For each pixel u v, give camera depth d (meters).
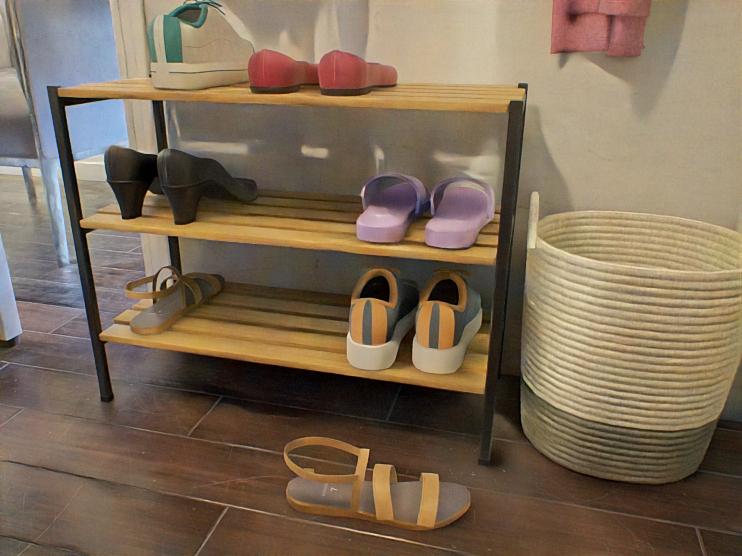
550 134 1.041
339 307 1.164
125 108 1.212
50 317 1.429
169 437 1.013
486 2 0.995
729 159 0.987
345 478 0.823
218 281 1.217
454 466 0.950
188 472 0.933
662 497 0.889
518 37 1.001
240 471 0.936
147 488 0.900
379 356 0.934
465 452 0.981
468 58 1.032
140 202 1.000
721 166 0.993
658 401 0.847
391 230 0.873
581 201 1.067
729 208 1.012
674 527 0.836
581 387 0.876
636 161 1.022
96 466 0.945
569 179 1.059
